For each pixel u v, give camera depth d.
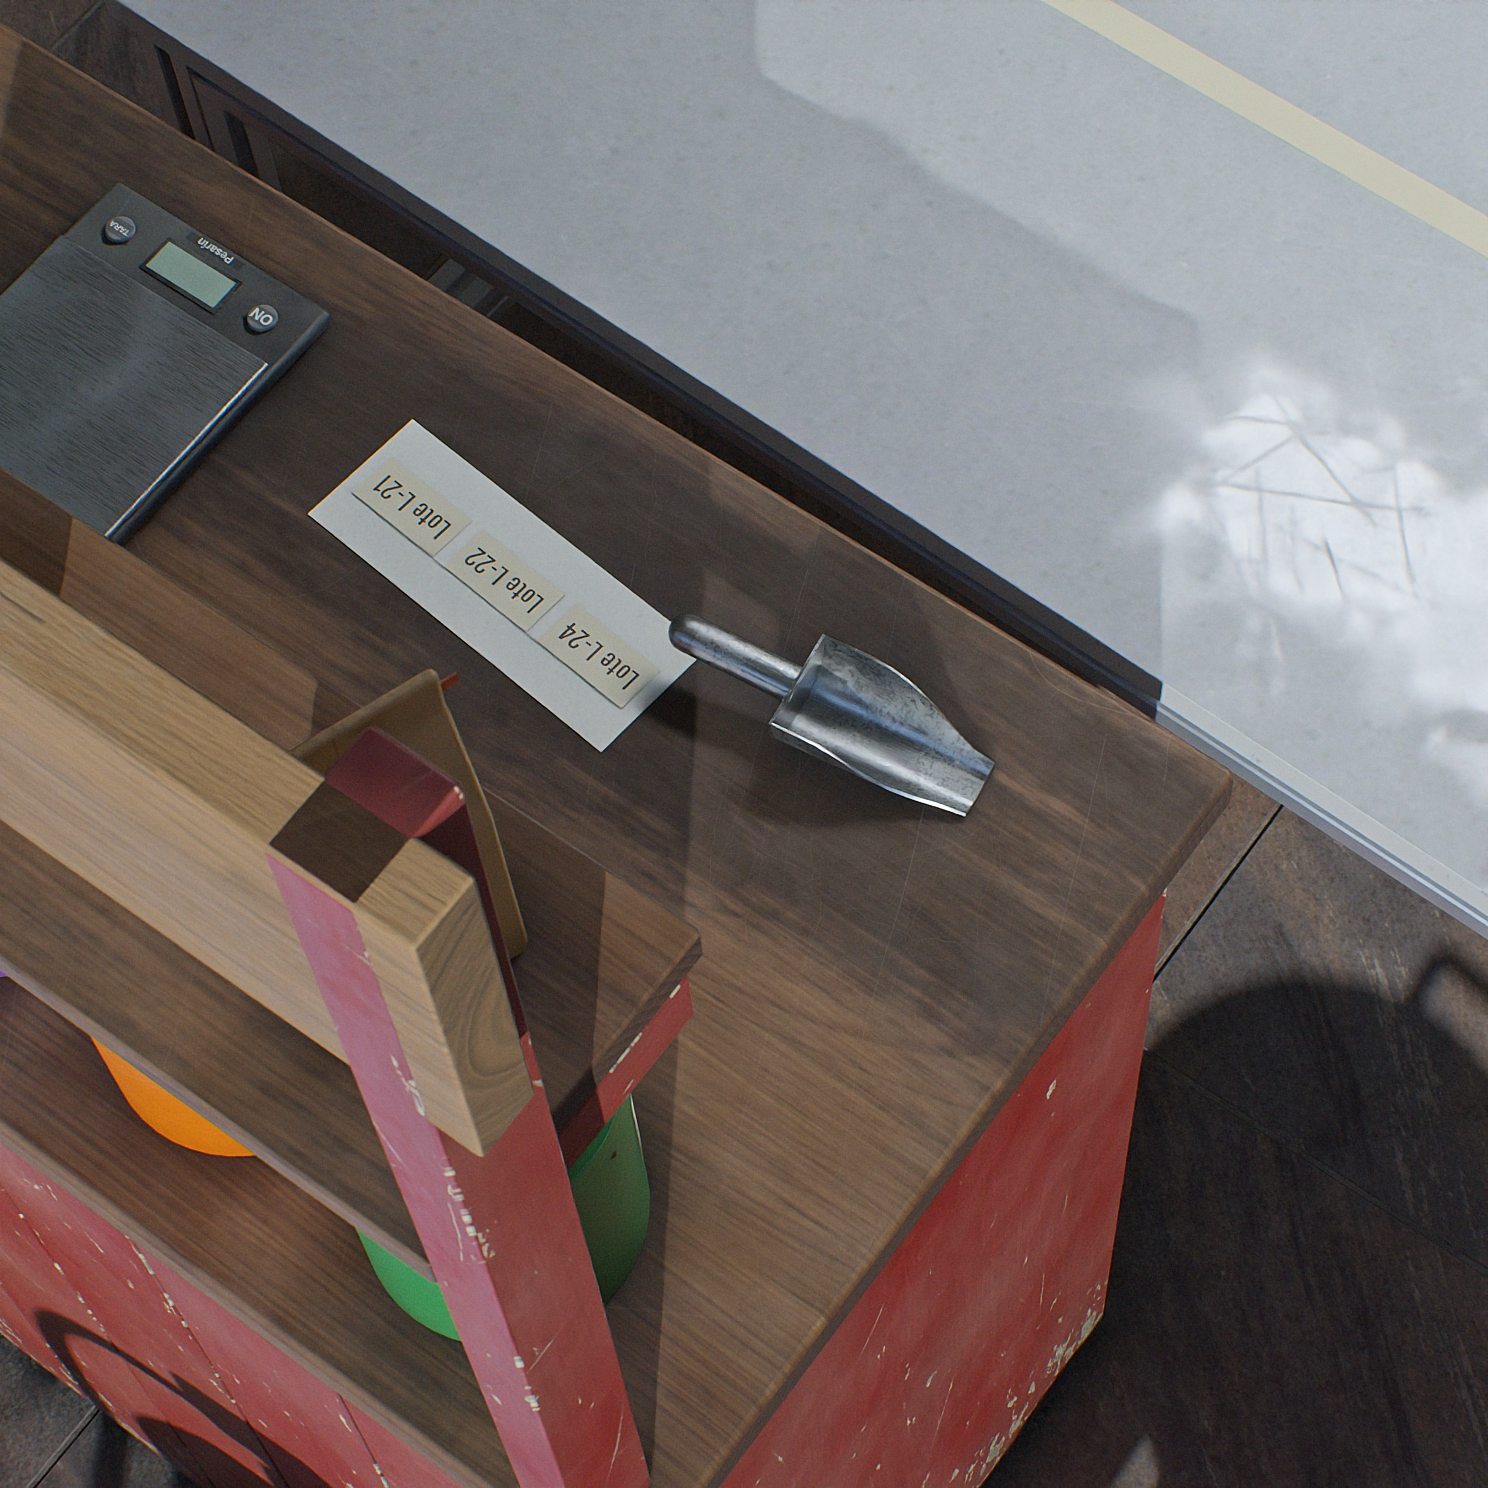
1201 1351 2.505
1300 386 1.986
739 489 1.810
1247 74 2.094
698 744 1.740
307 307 1.859
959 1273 1.928
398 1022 0.974
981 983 1.672
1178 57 2.102
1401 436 1.967
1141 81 2.095
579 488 1.815
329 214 3.020
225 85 2.146
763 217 2.059
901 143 2.081
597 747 1.741
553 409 1.839
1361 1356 2.498
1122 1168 2.215
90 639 0.950
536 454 1.826
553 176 2.080
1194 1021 2.626
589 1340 1.337
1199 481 1.959
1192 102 2.085
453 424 1.837
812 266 2.041
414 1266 1.251
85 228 1.890
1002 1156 1.849
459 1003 0.952
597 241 2.056
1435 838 1.848
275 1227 1.629
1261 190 2.053
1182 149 2.069
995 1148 1.820
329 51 2.133
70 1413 2.520
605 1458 1.462
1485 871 1.837
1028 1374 2.350
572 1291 1.279
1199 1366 2.500
